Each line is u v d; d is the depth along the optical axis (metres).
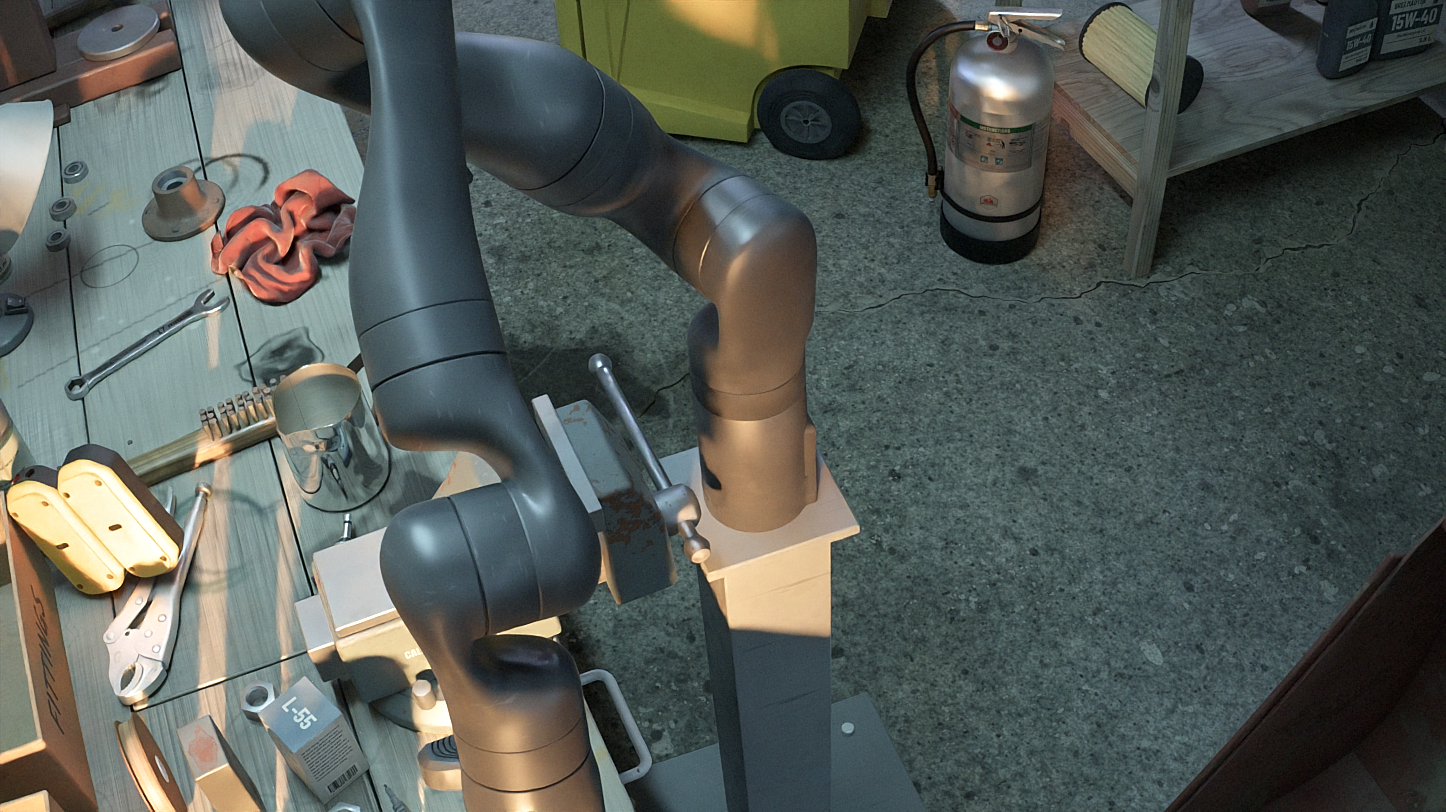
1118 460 2.311
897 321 2.551
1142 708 1.996
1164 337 2.494
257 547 1.278
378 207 0.687
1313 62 2.688
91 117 1.778
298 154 1.682
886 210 2.756
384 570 0.674
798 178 2.834
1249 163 2.818
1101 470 2.299
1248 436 2.330
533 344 2.556
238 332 1.474
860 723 1.997
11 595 1.242
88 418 1.400
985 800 1.915
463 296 0.693
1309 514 2.212
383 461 1.311
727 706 1.505
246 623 1.220
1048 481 2.290
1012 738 1.979
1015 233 2.588
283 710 1.060
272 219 1.560
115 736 1.142
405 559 0.663
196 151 1.703
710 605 1.406
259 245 1.549
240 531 1.291
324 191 1.555
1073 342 2.496
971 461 2.326
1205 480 2.272
